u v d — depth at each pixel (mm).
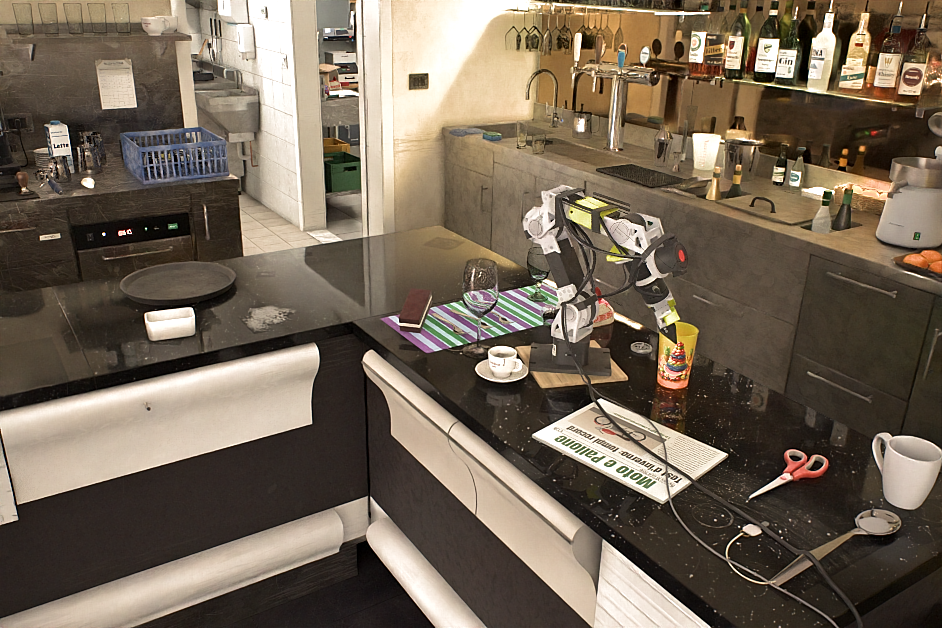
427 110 4611
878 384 2716
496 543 1787
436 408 1750
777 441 1576
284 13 5428
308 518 2266
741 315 3096
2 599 1883
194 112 3924
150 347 1900
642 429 1594
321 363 2135
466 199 4656
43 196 3132
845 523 1343
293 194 5925
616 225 1642
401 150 4606
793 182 3451
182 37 3565
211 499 2092
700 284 3292
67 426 1753
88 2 3547
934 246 2741
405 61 4440
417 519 2118
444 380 1780
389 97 4445
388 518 2274
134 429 1887
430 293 2062
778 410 1689
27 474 1805
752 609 1156
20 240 3111
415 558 2122
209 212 3466
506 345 1953
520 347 1923
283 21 5469
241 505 2147
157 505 2016
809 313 2888
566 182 3879
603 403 1687
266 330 2003
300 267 2428
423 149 4680
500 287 2311
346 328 2066
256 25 5908
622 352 1931
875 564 1251
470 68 4671
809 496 1411
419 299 2039
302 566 2446
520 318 2104
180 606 2111
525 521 1612
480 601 1905
